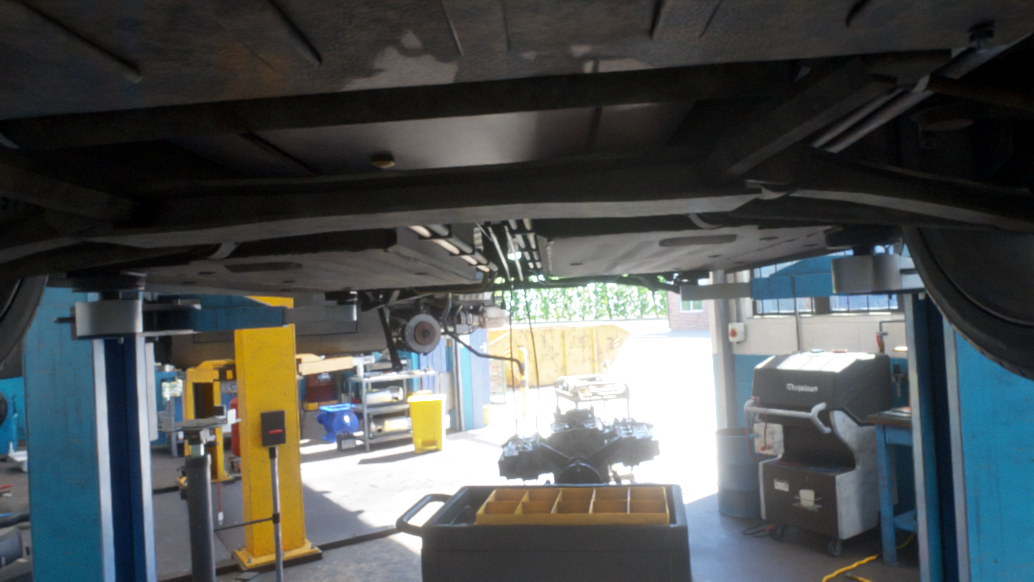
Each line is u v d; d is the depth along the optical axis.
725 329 5.528
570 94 0.569
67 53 0.327
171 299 2.514
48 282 1.274
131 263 1.153
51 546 2.196
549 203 0.661
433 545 1.889
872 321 4.572
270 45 0.333
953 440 2.095
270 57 0.348
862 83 0.468
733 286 2.486
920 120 0.709
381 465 7.427
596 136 0.866
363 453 8.148
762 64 0.554
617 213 0.735
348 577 4.230
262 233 0.743
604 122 0.802
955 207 0.667
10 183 0.570
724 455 5.030
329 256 1.190
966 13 0.359
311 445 8.864
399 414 11.121
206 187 0.685
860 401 4.148
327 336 5.431
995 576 2.035
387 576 4.213
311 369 5.092
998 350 0.757
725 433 5.313
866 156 1.085
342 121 0.589
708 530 4.723
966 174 0.898
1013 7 0.354
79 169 0.754
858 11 0.339
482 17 0.316
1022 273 0.791
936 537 2.276
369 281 2.069
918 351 2.292
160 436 8.941
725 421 5.495
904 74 0.466
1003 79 0.805
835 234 1.149
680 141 1.013
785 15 0.351
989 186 0.666
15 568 4.365
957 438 2.073
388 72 0.402
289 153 0.863
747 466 4.941
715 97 0.576
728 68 0.556
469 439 8.680
